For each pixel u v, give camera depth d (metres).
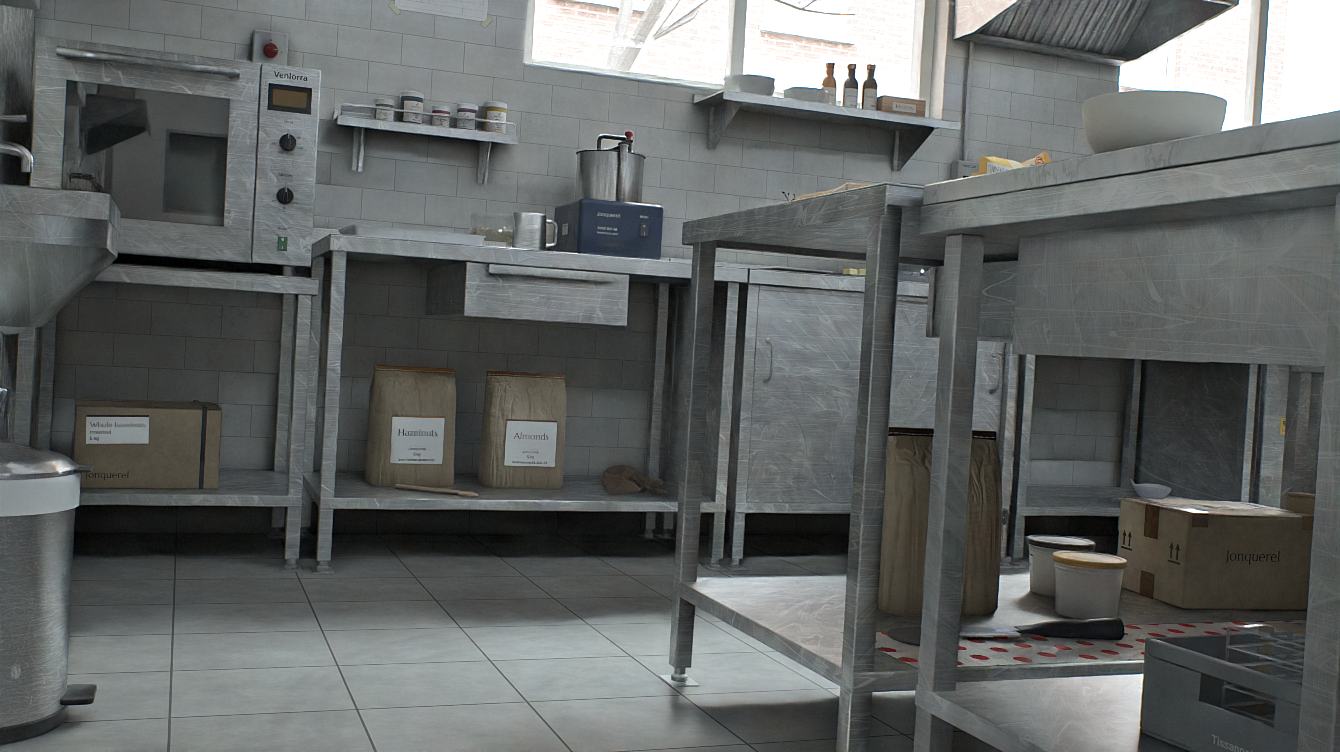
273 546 3.795
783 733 2.219
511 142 4.106
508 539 4.185
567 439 4.356
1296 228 1.316
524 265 3.569
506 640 2.784
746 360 3.851
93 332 3.825
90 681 2.290
